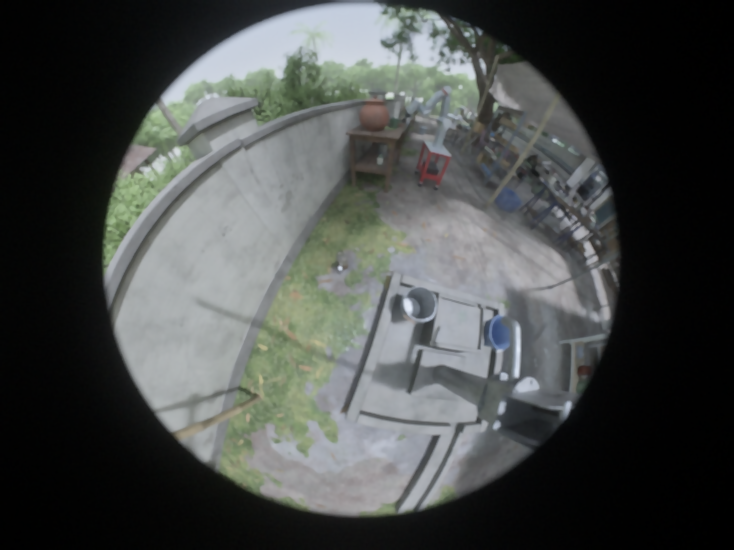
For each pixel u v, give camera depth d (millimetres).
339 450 520
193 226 376
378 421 601
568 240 1261
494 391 279
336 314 1067
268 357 868
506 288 1127
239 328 749
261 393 709
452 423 575
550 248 1426
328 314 1062
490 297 1094
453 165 2456
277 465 364
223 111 259
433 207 1675
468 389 413
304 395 744
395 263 1283
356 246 1371
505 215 1725
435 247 1372
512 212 1795
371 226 1490
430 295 903
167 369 219
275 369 827
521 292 1089
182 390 256
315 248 1361
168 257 286
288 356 885
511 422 150
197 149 321
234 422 512
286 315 1044
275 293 1107
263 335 952
